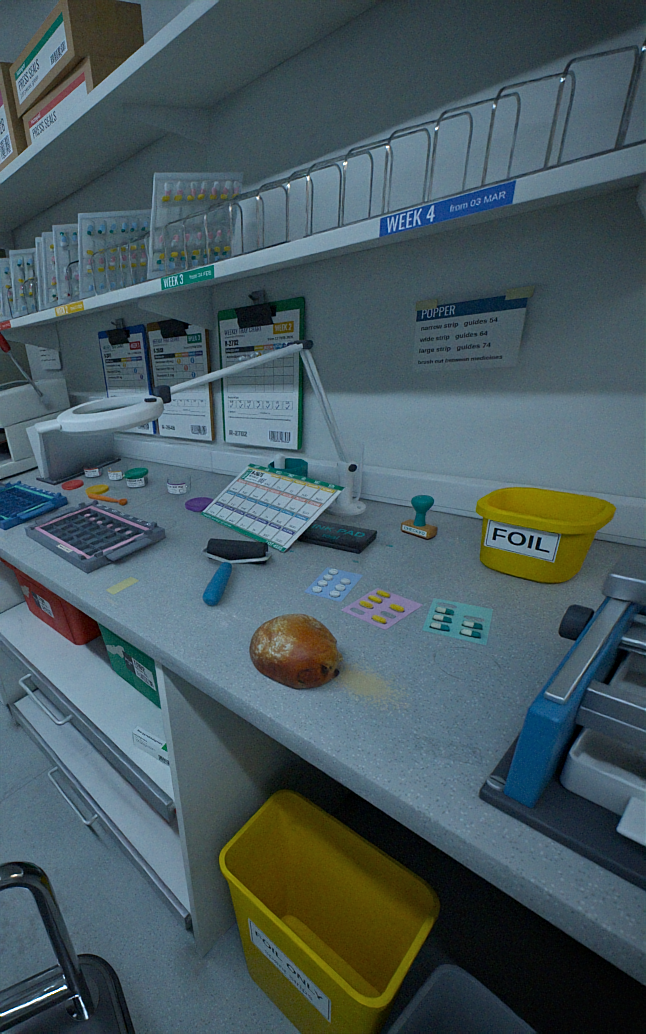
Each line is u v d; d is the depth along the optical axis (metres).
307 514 0.861
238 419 1.199
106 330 1.487
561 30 0.592
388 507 0.929
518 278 0.706
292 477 0.947
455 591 0.662
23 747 1.736
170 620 0.721
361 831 1.268
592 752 0.411
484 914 1.064
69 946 0.745
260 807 0.969
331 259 0.902
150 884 1.167
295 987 0.861
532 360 0.727
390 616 0.640
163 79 0.812
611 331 0.651
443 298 0.787
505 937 1.022
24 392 1.576
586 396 0.695
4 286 1.422
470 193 0.502
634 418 0.664
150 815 1.293
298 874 1.055
